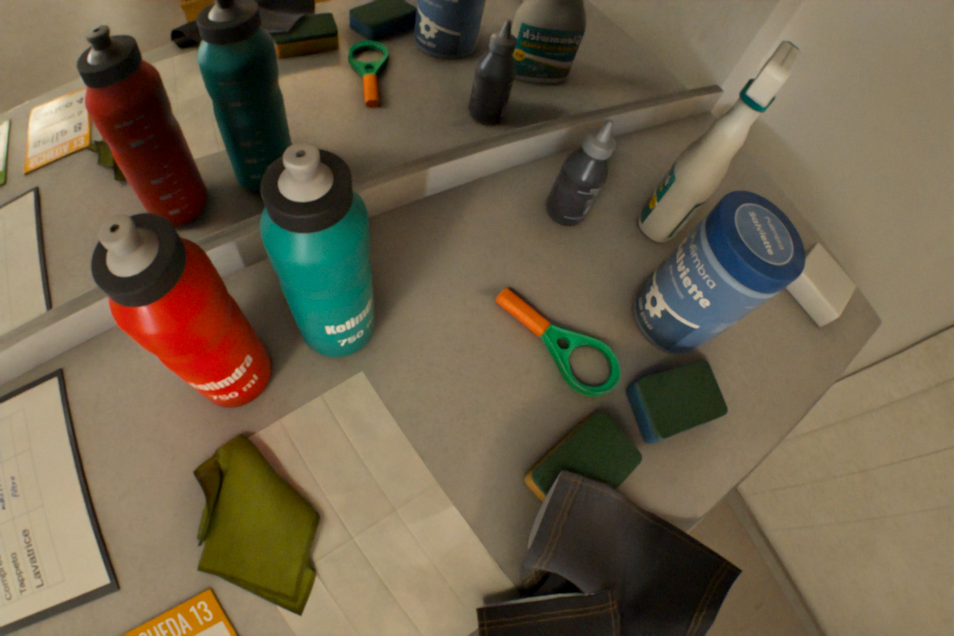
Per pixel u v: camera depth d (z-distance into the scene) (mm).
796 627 1224
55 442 335
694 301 424
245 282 449
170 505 346
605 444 418
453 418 434
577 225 563
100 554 307
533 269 523
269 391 409
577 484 390
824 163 690
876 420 874
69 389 362
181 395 389
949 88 457
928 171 537
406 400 433
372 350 447
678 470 453
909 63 491
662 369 500
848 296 566
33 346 338
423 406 434
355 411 418
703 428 479
